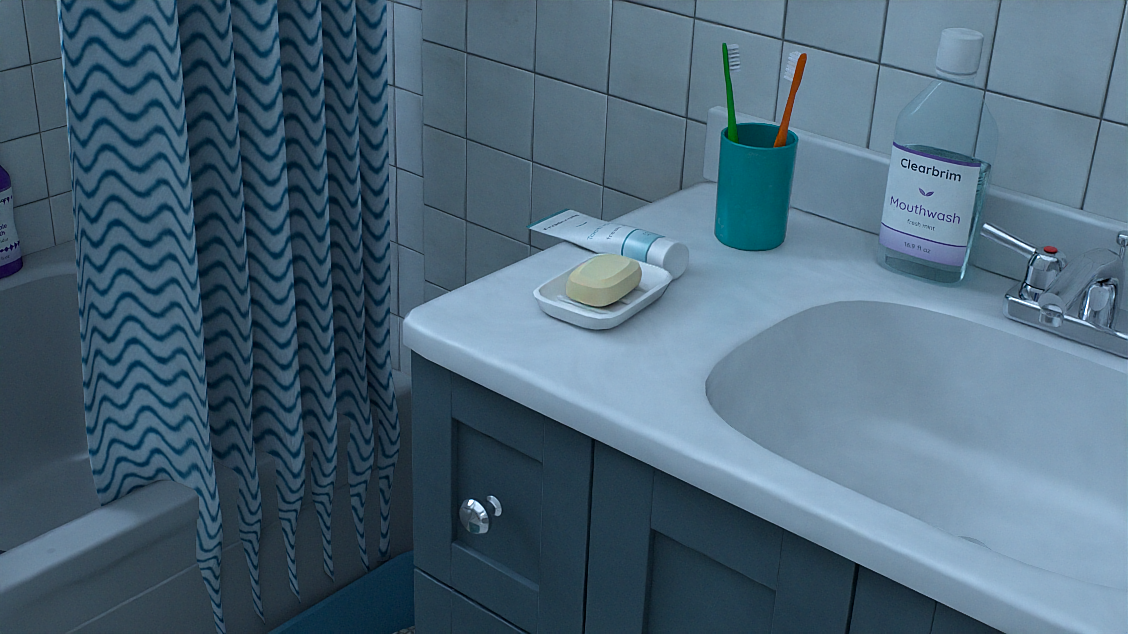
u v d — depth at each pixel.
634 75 1.617
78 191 1.609
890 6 1.386
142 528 1.725
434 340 1.239
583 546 1.218
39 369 2.351
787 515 1.042
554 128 1.723
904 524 1.011
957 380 1.326
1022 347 1.280
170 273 1.667
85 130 1.604
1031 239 1.347
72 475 2.382
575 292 1.263
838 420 1.358
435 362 1.248
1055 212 1.323
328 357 1.825
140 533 1.726
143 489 1.782
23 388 2.336
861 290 1.344
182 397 1.744
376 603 2.064
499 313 1.277
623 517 1.174
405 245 1.974
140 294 1.700
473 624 1.358
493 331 1.246
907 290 1.346
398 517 2.098
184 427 1.762
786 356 1.310
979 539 1.239
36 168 2.334
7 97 2.255
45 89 2.300
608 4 1.608
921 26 1.372
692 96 1.574
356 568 2.057
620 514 1.175
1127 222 1.304
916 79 1.393
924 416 1.347
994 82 1.342
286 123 1.732
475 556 1.322
